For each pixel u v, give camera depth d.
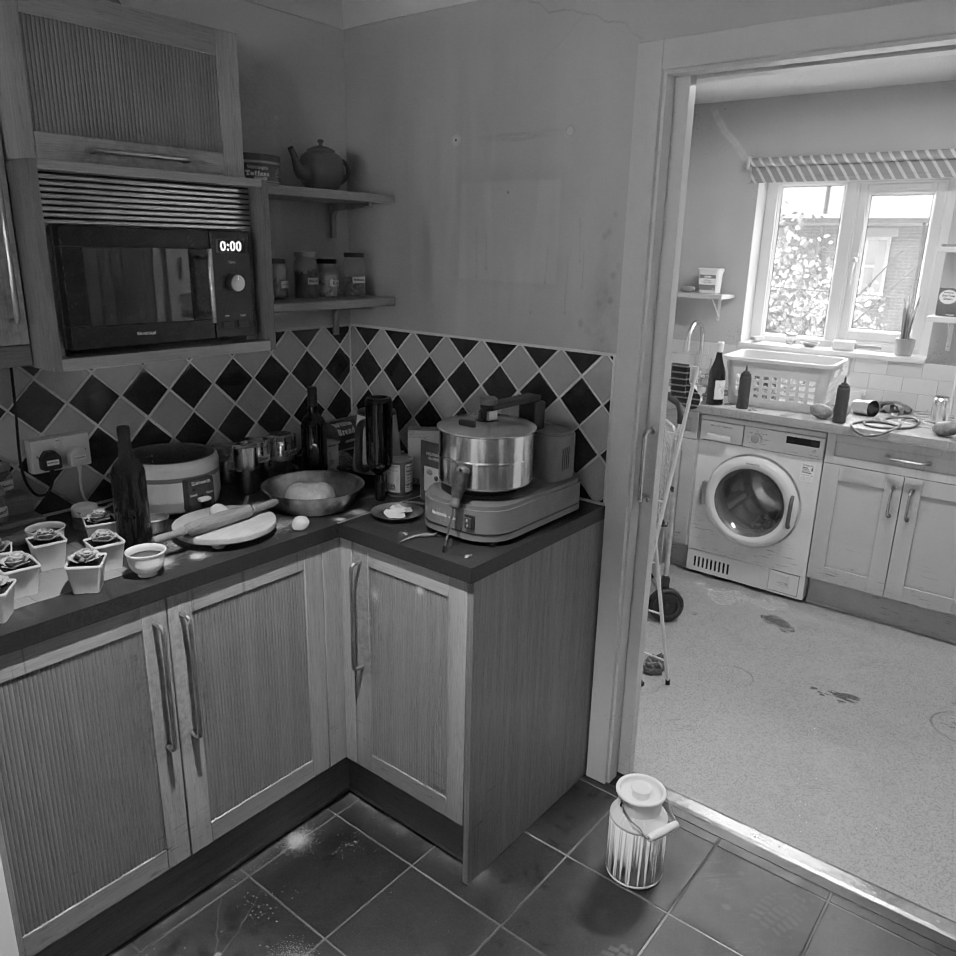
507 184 2.244
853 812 2.370
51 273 1.627
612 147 2.022
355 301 2.464
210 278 1.827
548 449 2.087
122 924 1.864
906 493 3.354
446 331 2.503
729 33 1.773
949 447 3.181
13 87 1.541
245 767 1.996
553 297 2.227
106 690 1.651
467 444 1.893
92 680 1.623
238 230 1.945
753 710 2.884
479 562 1.830
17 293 1.619
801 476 3.634
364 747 2.223
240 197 1.933
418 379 2.614
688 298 4.379
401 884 2.066
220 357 2.384
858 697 2.983
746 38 1.753
